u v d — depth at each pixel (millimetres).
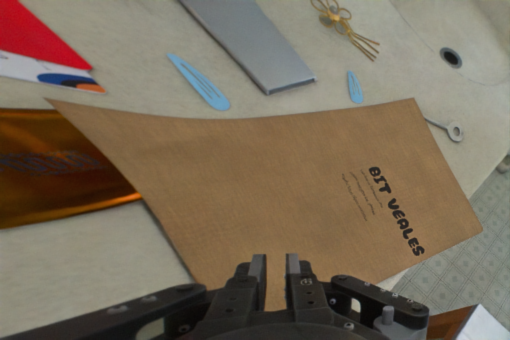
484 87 503
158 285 238
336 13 384
